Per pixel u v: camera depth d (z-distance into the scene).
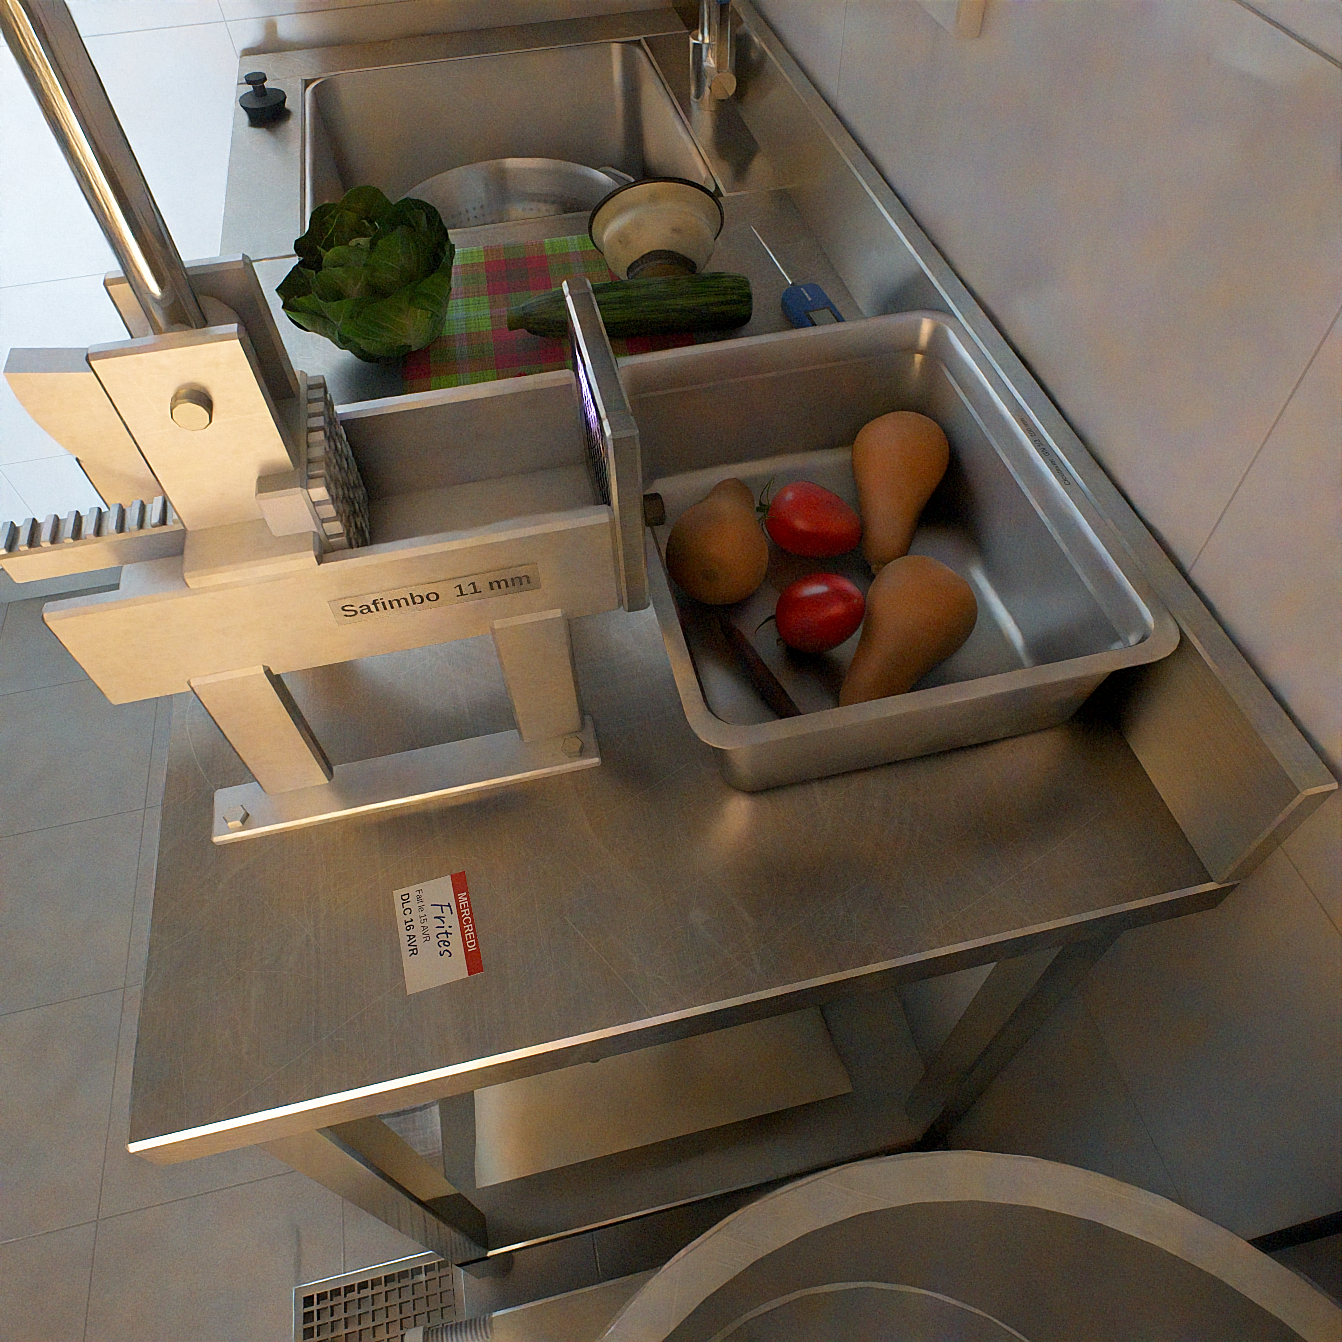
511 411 0.533
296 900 0.536
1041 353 0.640
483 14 1.295
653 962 0.510
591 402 0.474
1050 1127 0.868
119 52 1.236
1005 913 0.521
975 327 0.677
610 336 0.834
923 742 0.553
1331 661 0.452
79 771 1.620
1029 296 0.641
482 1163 0.997
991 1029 0.782
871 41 0.797
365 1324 1.143
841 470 0.737
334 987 0.506
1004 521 0.636
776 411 0.710
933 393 0.705
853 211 0.836
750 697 0.611
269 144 1.091
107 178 0.347
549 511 0.546
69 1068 1.329
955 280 0.713
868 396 0.719
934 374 0.699
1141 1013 0.678
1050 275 0.612
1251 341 0.461
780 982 0.502
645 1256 1.178
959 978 1.024
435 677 0.627
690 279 0.814
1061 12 0.552
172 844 0.558
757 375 0.688
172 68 1.262
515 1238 1.018
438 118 1.260
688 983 0.502
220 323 0.411
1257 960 0.545
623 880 0.538
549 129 1.302
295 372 0.479
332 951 0.517
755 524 0.623
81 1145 1.269
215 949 0.520
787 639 0.610
